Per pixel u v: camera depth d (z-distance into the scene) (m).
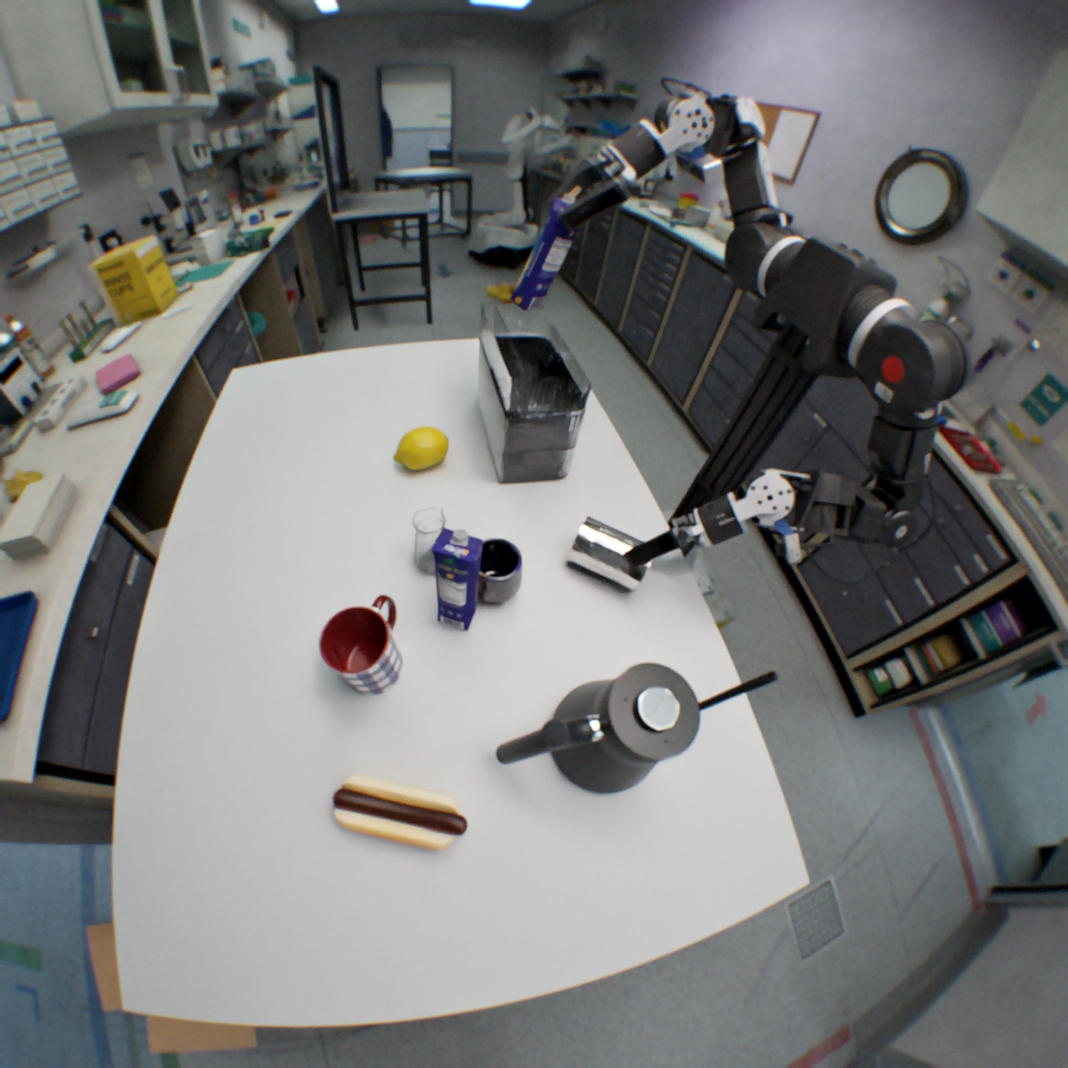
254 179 1.826
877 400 0.351
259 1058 0.632
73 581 0.408
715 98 0.266
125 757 0.395
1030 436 0.733
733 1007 0.776
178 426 0.971
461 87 3.100
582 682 0.505
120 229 0.909
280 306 1.580
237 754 0.421
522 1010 0.791
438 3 1.956
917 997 0.673
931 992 0.653
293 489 0.642
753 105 0.311
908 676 1.068
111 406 0.549
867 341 0.326
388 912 0.353
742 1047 0.703
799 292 0.379
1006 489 0.731
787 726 1.250
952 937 0.783
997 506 0.671
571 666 0.515
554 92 3.236
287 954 0.315
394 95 4.410
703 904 0.368
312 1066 0.647
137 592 0.610
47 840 0.590
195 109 0.854
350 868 0.373
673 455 1.954
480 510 0.641
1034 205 0.354
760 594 1.541
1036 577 0.583
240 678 0.470
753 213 0.399
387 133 4.973
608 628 0.547
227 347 1.008
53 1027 0.492
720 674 0.521
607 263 2.424
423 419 0.756
